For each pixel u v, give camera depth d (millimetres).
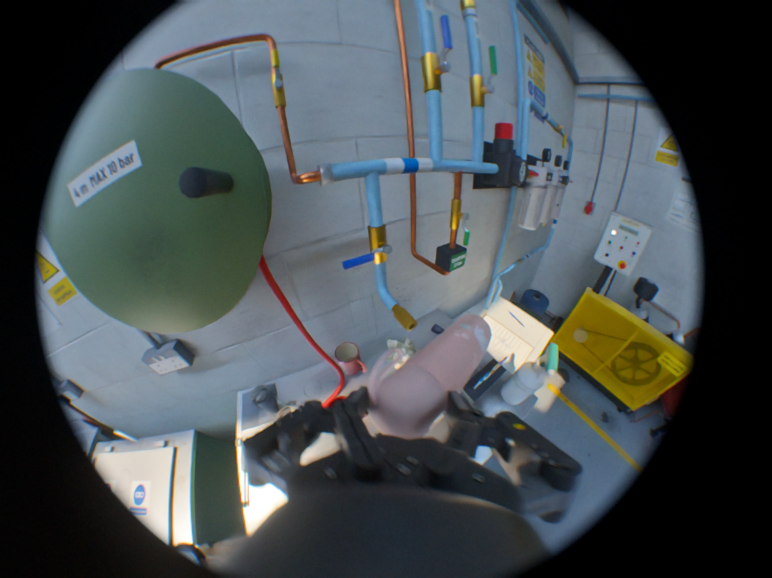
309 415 81
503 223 769
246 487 251
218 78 161
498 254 810
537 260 1451
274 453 52
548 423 754
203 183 90
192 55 110
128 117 57
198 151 119
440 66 157
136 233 113
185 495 173
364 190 407
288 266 413
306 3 129
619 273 790
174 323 178
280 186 322
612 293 872
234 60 154
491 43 279
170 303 166
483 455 299
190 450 293
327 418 89
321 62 220
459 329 191
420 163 244
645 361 406
